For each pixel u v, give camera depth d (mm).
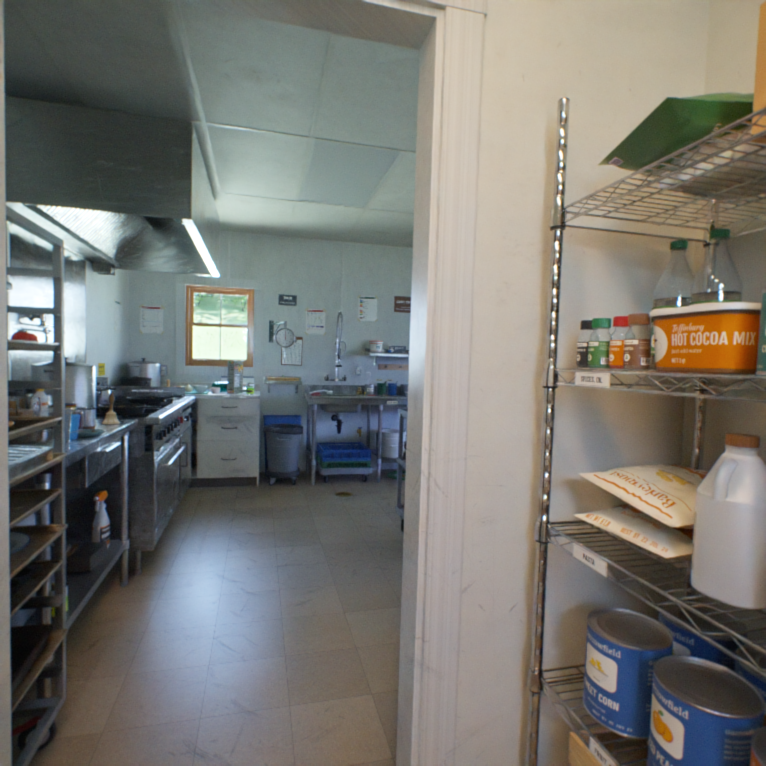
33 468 1351
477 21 1073
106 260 3813
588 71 1164
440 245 1082
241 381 4805
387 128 2793
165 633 2199
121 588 2609
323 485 4886
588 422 1221
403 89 2389
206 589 2626
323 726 1669
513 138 1127
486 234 1125
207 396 4558
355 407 5022
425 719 1141
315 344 5443
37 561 1512
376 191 3830
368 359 5602
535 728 1123
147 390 3784
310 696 1815
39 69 2313
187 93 2485
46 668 1544
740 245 1148
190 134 2539
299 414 5445
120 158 2465
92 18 1950
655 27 1202
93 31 2028
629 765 1121
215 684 1866
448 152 1074
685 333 784
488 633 1187
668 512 864
